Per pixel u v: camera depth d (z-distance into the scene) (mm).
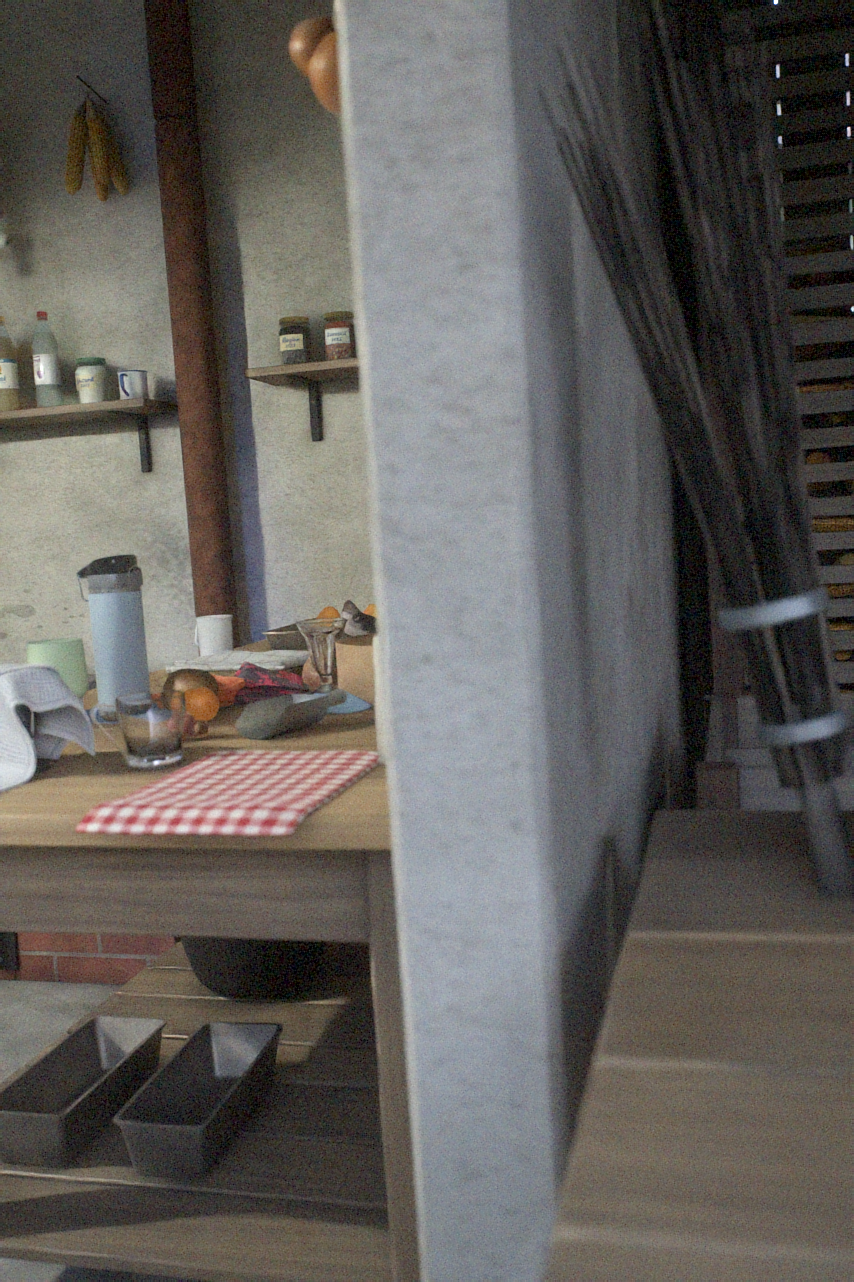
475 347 806
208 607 3309
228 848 1235
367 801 1191
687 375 832
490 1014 860
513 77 800
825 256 2426
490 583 822
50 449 3553
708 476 835
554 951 851
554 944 850
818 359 2527
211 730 1688
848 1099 582
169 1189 1527
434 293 808
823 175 2970
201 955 2072
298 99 3243
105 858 1273
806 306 2446
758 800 1416
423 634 839
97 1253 1392
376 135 805
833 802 870
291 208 3284
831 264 2425
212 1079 1808
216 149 3317
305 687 2011
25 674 1422
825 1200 499
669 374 824
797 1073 616
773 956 770
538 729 832
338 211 3252
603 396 1312
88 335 3479
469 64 785
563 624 942
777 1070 619
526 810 835
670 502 2700
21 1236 1436
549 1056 854
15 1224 1463
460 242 800
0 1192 1538
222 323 3373
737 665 2546
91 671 3607
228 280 3353
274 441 3376
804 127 2407
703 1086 604
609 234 830
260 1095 1731
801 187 2422
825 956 765
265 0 3234
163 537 3496
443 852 854
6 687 1392
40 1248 1411
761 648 852
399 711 850
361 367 835
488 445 811
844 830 874
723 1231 483
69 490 3554
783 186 2430
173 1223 1444
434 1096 878
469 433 814
